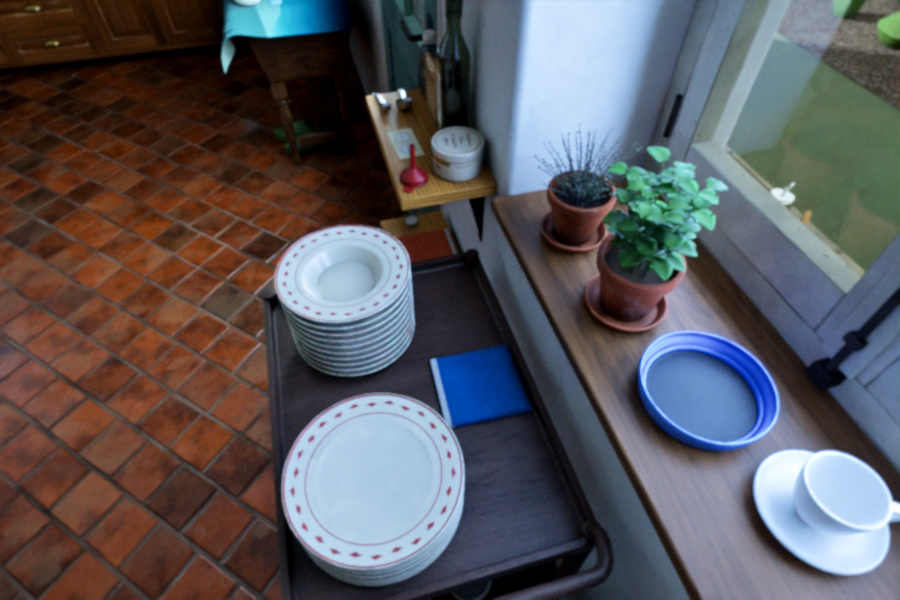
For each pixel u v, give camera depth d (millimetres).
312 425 813
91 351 2006
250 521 1599
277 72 2367
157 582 1488
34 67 3511
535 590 698
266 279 2248
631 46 884
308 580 769
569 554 793
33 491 1656
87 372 1947
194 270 2285
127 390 1894
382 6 2024
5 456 1732
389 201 2584
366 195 2614
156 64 3532
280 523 800
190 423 1812
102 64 3536
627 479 767
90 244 2391
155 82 3370
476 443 907
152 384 1910
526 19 807
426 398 965
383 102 1255
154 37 3396
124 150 2876
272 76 2377
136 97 3247
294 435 918
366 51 2780
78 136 2967
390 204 2569
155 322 2097
